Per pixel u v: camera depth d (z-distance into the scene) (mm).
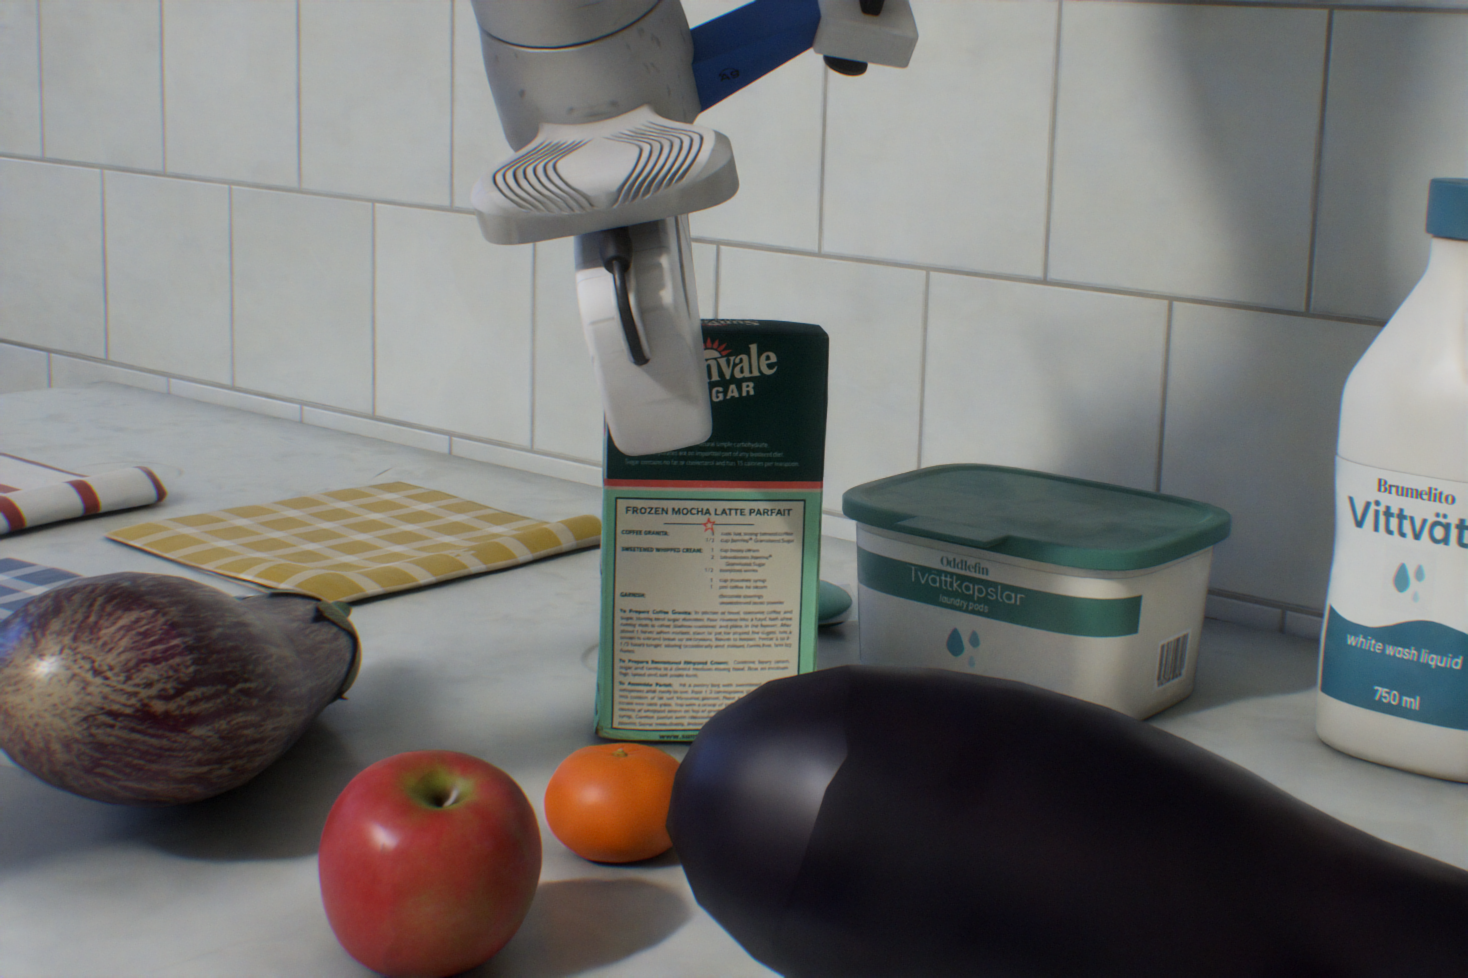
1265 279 1077
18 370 1730
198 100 1553
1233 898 565
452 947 652
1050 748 572
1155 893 558
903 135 1195
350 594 1073
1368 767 897
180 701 714
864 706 574
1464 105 1006
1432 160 1018
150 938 691
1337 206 1049
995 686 592
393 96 1433
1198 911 561
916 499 985
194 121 1559
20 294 1715
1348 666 900
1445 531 866
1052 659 921
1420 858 604
